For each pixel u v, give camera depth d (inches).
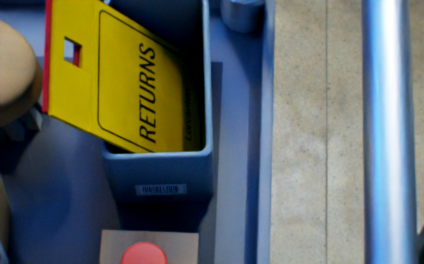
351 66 60.27
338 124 58.92
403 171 18.23
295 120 59.07
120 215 21.67
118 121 19.88
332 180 57.67
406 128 18.59
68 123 18.79
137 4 21.11
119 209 21.72
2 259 20.47
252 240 21.37
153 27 21.94
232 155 22.15
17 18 23.49
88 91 19.40
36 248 21.44
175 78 21.73
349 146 58.41
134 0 20.98
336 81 59.93
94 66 19.72
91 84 19.54
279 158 58.22
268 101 21.64
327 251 56.16
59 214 21.71
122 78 20.31
